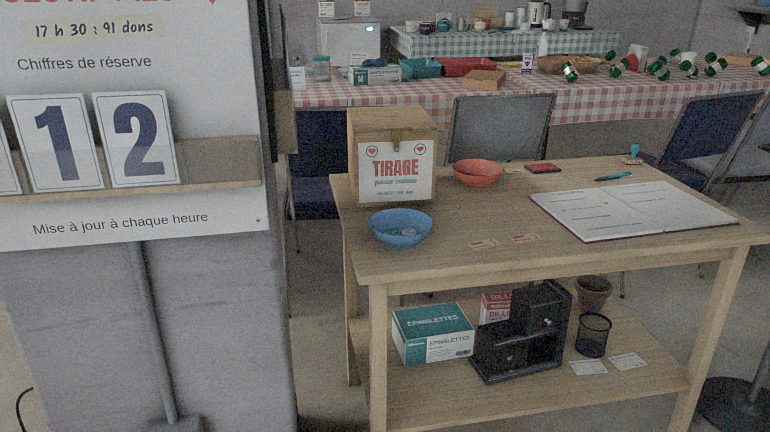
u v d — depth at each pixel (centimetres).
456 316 154.4
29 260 85.1
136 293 91.1
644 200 134.7
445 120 247.3
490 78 252.6
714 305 132.3
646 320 214.2
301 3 469.5
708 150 211.5
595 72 290.8
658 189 141.1
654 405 173.5
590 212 128.2
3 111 71.8
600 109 259.6
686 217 125.9
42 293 87.9
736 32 500.8
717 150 213.7
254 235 90.7
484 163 152.7
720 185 342.1
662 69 266.4
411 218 122.3
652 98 262.6
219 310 95.6
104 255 87.2
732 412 167.7
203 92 75.7
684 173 232.9
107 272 88.5
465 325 150.6
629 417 168.9
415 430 129.9
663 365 149.4
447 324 151.0
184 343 97.1
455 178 150.7
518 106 193.8
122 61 72.0
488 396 138.6
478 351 148.3
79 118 71.6
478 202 136.0
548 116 199.0
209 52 73.6
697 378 141.1
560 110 255.8
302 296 228.6
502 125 198.0
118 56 71.7
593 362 150.2
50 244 80.8
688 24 547.4
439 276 107.7
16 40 68.6
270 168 87.3
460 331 148.2
